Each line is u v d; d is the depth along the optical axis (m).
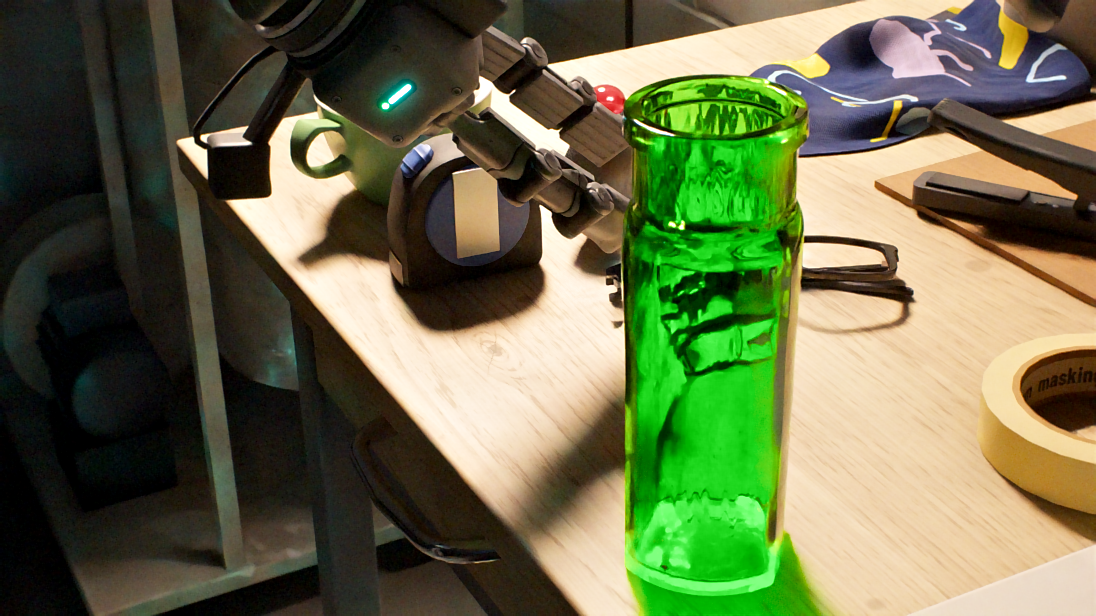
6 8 2.241
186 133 1.780
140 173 2.219
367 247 0.892
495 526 0.682
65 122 2.339
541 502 0.685
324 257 0.883
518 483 0.697
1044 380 0.731
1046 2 0.628
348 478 1.093
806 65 1.096
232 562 2.026
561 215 0.737
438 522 0.901
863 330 0.800
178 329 2.313
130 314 2.117
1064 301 0.819
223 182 0.704
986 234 0.875
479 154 0.708
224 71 1.853
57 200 2.379
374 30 0.657
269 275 0.905
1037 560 0.642
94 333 2.089
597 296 0.837
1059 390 0.737
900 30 1.083
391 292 0.847
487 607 0.875
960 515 0.669
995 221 0.885
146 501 2.160
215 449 1.952
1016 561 0.642
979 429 0.711
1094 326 0.797
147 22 1.726
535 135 1.019
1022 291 0.829
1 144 2.311
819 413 0.737
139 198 2.239
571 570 0.645
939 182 0.899
